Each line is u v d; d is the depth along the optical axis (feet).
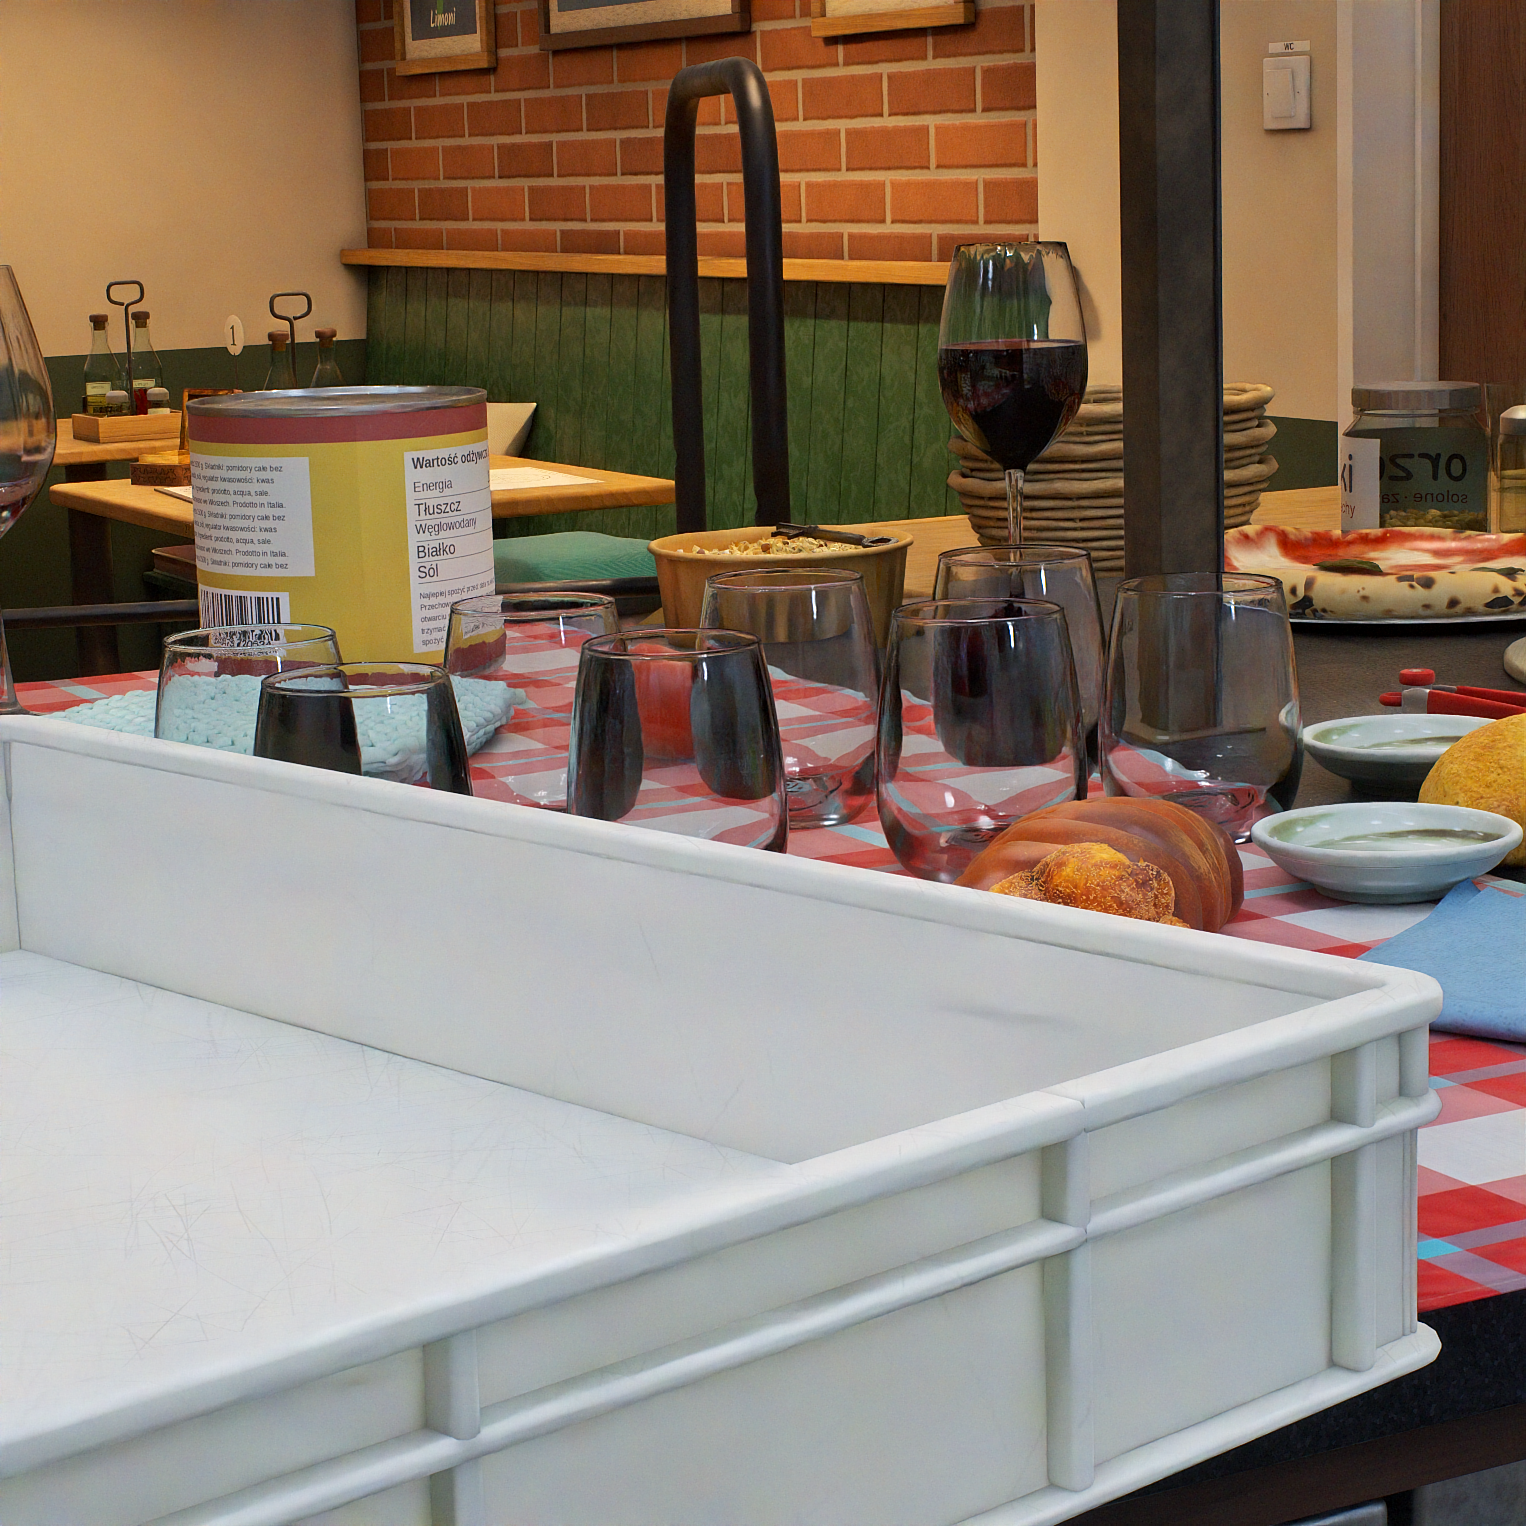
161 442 18.752
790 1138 2.928
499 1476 1.894
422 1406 1.851
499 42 20.333
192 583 21.417
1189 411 4.874
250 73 22.021
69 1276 2.698
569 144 19.627
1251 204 13.936
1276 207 13.790
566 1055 3.140
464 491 5.774
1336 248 13.476
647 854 3.010
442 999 3.270
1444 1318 2.649
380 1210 2.842
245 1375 1.732
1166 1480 2.545
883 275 16.219
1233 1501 2.628
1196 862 3.708
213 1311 2.604
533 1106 3.140
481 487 5.832
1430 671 5.120
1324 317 13.592
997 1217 2.152
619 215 19.149
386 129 22.044
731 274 17.589
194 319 22.078
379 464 5.655
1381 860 3.909
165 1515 1.744
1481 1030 3.372
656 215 18.740
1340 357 13.455
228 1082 3.257
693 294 10.469
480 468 5.826
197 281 22.052
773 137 8.902
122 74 21.635
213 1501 1.760
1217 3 4.792
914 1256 2.104
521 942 3.166
